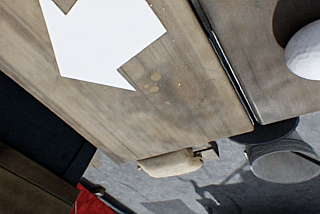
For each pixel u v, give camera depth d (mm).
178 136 228
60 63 190
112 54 170
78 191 337
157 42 155
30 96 348
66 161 355
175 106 197
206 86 172
